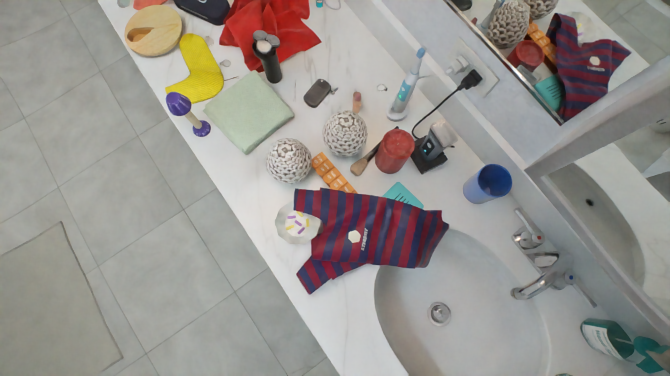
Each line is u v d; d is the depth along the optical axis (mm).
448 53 768
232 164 854
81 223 1674
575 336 764
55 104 1831
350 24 959
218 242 1662
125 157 1761
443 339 923
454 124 869
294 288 784
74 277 1599
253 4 925
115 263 1630
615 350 680
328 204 786
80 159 1755
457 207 835
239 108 871
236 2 965
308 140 873
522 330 867
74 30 1949
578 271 783
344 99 903
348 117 749
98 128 1799
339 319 769
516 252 811
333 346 755
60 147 1770
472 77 710
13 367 1505
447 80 808
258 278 1623
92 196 1709
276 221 799
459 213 832
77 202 1700
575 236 725
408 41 833
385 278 949
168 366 1523
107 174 1738
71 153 1763
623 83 476
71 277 1598
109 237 1660
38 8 1983
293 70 922
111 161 1755
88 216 1684
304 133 878
